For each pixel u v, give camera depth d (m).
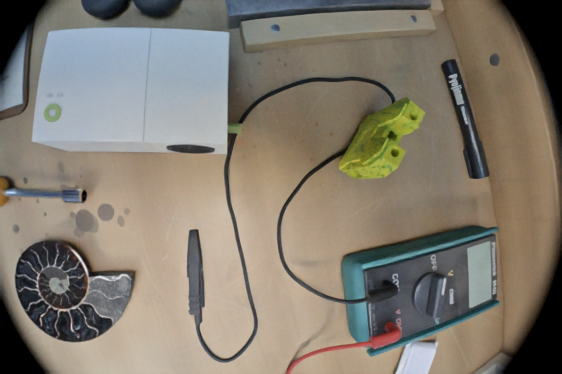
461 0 0.252
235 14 0.215
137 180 0.218
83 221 0.208
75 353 0.203
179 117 0.175
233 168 0.233
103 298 0.196
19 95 0.193
